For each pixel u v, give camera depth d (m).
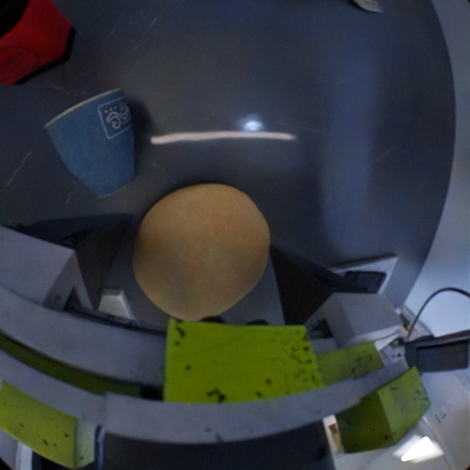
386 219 0.288
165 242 0.090
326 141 0.212
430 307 0.364
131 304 0.262
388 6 0.103
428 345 0.145
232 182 0.215
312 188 0.237
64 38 0.073
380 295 0.079
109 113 0.107
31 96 0.105
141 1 0.092
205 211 0.096
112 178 0.141
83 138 0.101
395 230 0.307
